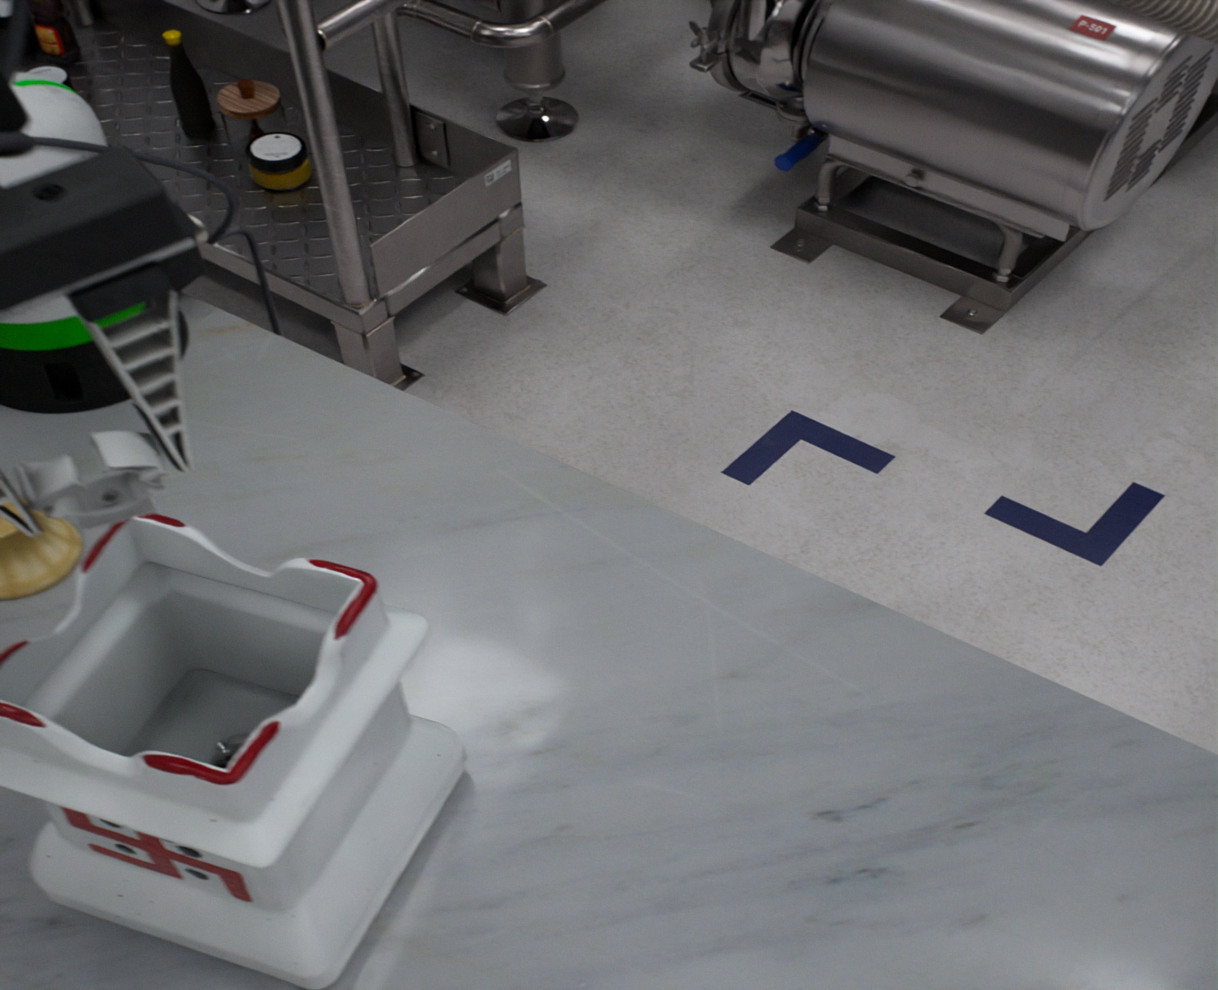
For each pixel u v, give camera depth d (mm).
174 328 627
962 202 2401
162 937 912
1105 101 2112
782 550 2211
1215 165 2747
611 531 1128
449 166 2444
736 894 948
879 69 2247
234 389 1220
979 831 974
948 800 988
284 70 2512
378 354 2343
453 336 2491
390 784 914
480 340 2485
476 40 2344
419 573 1105
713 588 1094
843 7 2251
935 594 2161
